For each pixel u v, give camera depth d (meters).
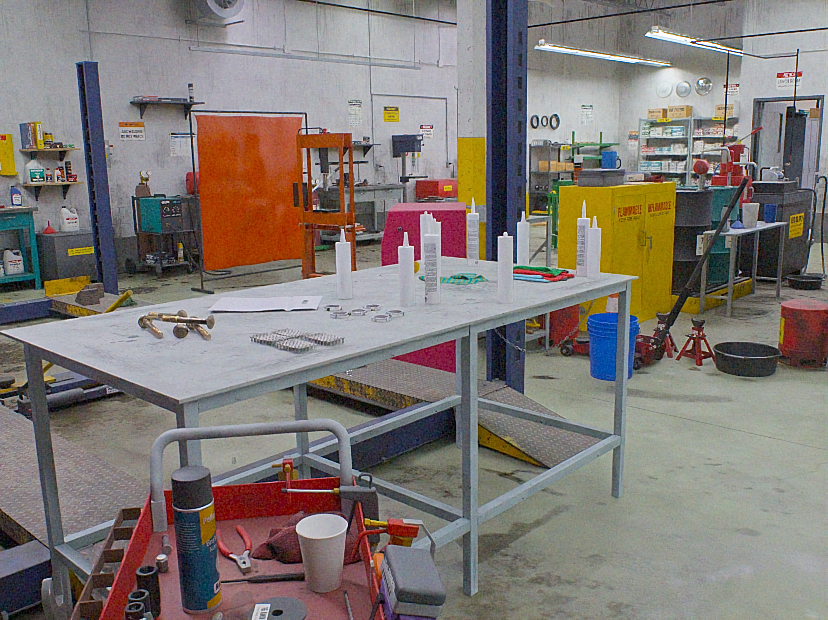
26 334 2.260
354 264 8.127
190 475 1.246
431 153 13.613
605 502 3.192
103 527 2.471
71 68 8.961
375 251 11.273
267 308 2.537
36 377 2.254
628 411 4.283
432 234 2.559
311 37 11.412
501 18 4.053
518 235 3.277
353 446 3.424
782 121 12.330
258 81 10.844
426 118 13.410
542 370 5.105
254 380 1.769
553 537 2.914
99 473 3.134
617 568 2.688
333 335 2.113
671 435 3.914
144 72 9.615
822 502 3.142
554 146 15.465
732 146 7.727
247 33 10.616
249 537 1.507
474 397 2.415
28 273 8.668
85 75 6.996
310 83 11.506
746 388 4.641
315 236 11.238
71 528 2.671
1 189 8.574
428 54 13.248
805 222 8.481
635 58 15.716
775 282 8.122
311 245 8.529
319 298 2.712
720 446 3.757
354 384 4.342
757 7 11.405
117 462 3.701
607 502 3.192
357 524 1.550
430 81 13.367
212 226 8.198
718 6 16.187
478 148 5.769
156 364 1.911
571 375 4.981
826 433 3.891
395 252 4.695
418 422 3.724
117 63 9.351
